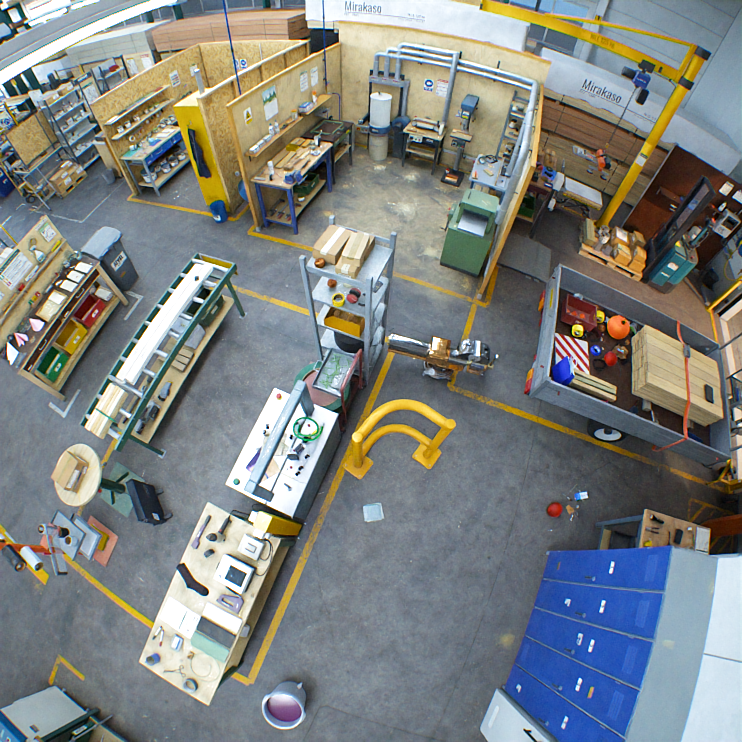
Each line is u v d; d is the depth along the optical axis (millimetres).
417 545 3251
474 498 3474
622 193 4710
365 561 3163
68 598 2633
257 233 4977
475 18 4217
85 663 2341
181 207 5280
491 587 3069
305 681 2587
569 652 1965
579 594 2304
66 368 3606
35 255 3052
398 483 3520
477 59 4082
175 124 5076
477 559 3197
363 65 4732
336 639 2803
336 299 2949
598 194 5103
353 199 5388
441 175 5838
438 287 4635
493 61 4021
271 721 2138
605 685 1489
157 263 4694
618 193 4770
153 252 4798
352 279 2504
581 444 3760
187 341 3616
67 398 3675
